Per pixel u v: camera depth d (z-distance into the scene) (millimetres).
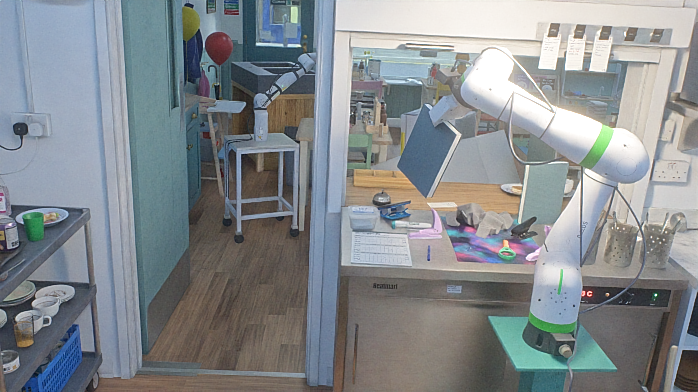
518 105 1710
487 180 4434
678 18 2315
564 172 2579
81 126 2603
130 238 2832
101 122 2598
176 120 3420
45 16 2464
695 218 2726
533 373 1913
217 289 3872
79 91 2558
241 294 3826
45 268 2805
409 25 2318
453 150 2040
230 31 8202
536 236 2495
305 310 3679
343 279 2191
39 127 2537
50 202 2707
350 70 2537
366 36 2423
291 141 4581
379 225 2523
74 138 2619
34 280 2744
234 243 4557
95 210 2720
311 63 4489
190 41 6109
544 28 2319
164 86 3176
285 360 3184
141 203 2929
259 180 6018
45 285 2741
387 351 2289
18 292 2618
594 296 2216
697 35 2447
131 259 2864
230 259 4294
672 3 2463
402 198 2863
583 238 1942
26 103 2572
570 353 1796
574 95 8362
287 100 6193
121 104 2640
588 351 1884
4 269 2114
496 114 1743
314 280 2814
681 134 2617
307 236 4752
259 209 5258
